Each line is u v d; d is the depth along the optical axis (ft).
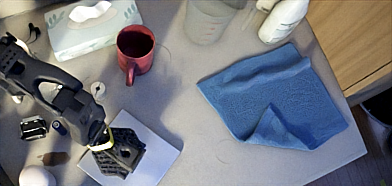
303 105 2.540
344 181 5.507
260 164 2.331
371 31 2.161
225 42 2.625
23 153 2.068
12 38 1.480
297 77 2.616
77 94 1.412
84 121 1.480
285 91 2.552
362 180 5.572
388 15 1.963
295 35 2.773
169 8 2.647
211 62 2.542
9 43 1.451
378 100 5.589
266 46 2.680
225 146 2.334
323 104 2.575
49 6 2.476
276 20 2.368
